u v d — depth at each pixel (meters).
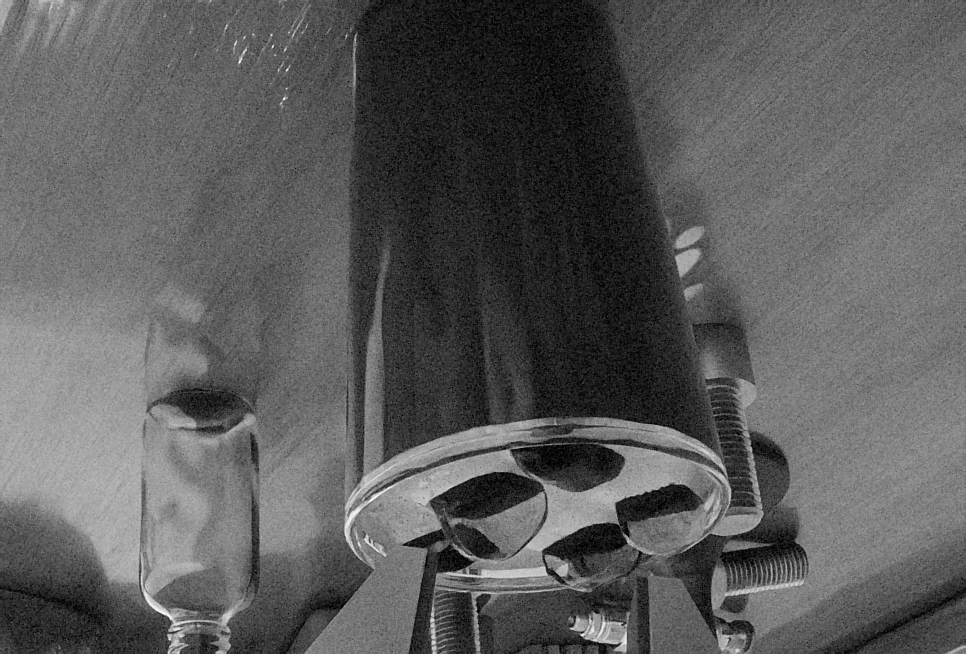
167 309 0.451
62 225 0.410
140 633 0.711
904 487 0.589
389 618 0.235
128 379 0.488
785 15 0.339
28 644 0.643
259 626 0.705
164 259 0.427
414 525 0.302
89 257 0.424
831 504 0.600
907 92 0.364
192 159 0.386
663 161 0.391
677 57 0.353
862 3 0.335
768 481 0.558
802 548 0.629
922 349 0.485
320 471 0.554
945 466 0.572
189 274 0.434
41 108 0.365
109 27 0.340
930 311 0.463
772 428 0.535
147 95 0.362
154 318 0.455
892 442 0.550
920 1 0.333
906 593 0.707
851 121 0.375
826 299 0.455
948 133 0.379
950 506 0.610
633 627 0.244
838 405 0.520
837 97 0.366
